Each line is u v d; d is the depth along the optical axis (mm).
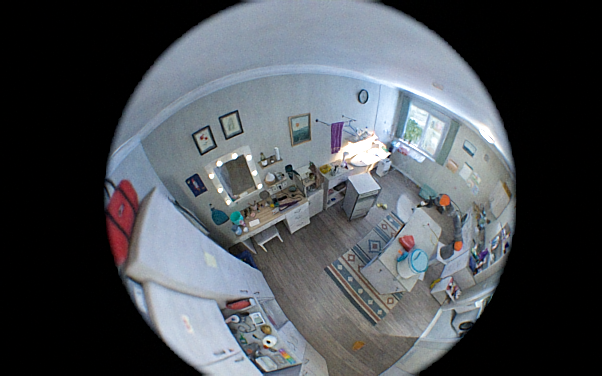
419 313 1107
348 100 1727
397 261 1175
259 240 1915
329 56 611
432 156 2494
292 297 1694
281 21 114
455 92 264
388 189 3171
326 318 1434
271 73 945
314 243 2341
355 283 1794
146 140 453
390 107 2386
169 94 272
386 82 1704
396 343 823
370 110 2129
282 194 2136
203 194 1370
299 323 1385
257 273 1672
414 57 203
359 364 684
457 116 1188
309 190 2274
